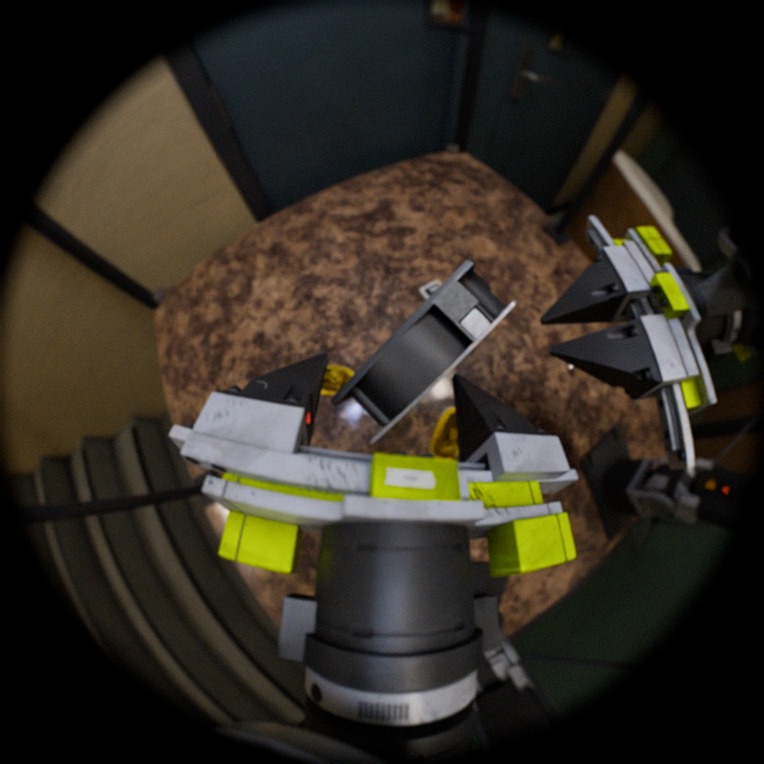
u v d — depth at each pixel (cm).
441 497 7.0
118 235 32.0
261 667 54.1
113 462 77.3
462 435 13.7
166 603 57.7
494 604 6.2
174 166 29.7
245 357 43.5
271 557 7.4
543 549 6.5
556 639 49.1
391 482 7.0
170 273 51.3
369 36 21.4
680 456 7.2
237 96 24.6
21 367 24.9
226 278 48.6
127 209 29.3
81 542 47.4
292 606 5.5
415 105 43.3
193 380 43.1
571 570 30.4
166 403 96.0
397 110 43.5
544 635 54.8
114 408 71.3
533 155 76.9
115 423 77.7
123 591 46.9
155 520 71.9
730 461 37.7
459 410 14.9
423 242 47.6
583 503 33.6
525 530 7.0
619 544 30.3
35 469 43.8
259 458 7.7
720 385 69.2
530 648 52.5
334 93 33.5
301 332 44.0
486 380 40.2
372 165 58.6
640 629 26.6
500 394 39.5
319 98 33.4
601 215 80.9
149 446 85.5
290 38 17.2
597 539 31.3
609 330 11.3
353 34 20.1
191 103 20.1
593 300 12.3
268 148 39.7
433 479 7.3
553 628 55.3
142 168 24.9
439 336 13.7
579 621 49.9
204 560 76.9
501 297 43.7
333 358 42.5
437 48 26.7
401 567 5.6
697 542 32.6
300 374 12.4
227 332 45.1
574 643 41.8
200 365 43.8
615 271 11.3
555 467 9.5
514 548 6.7
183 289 49.3
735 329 5.6
